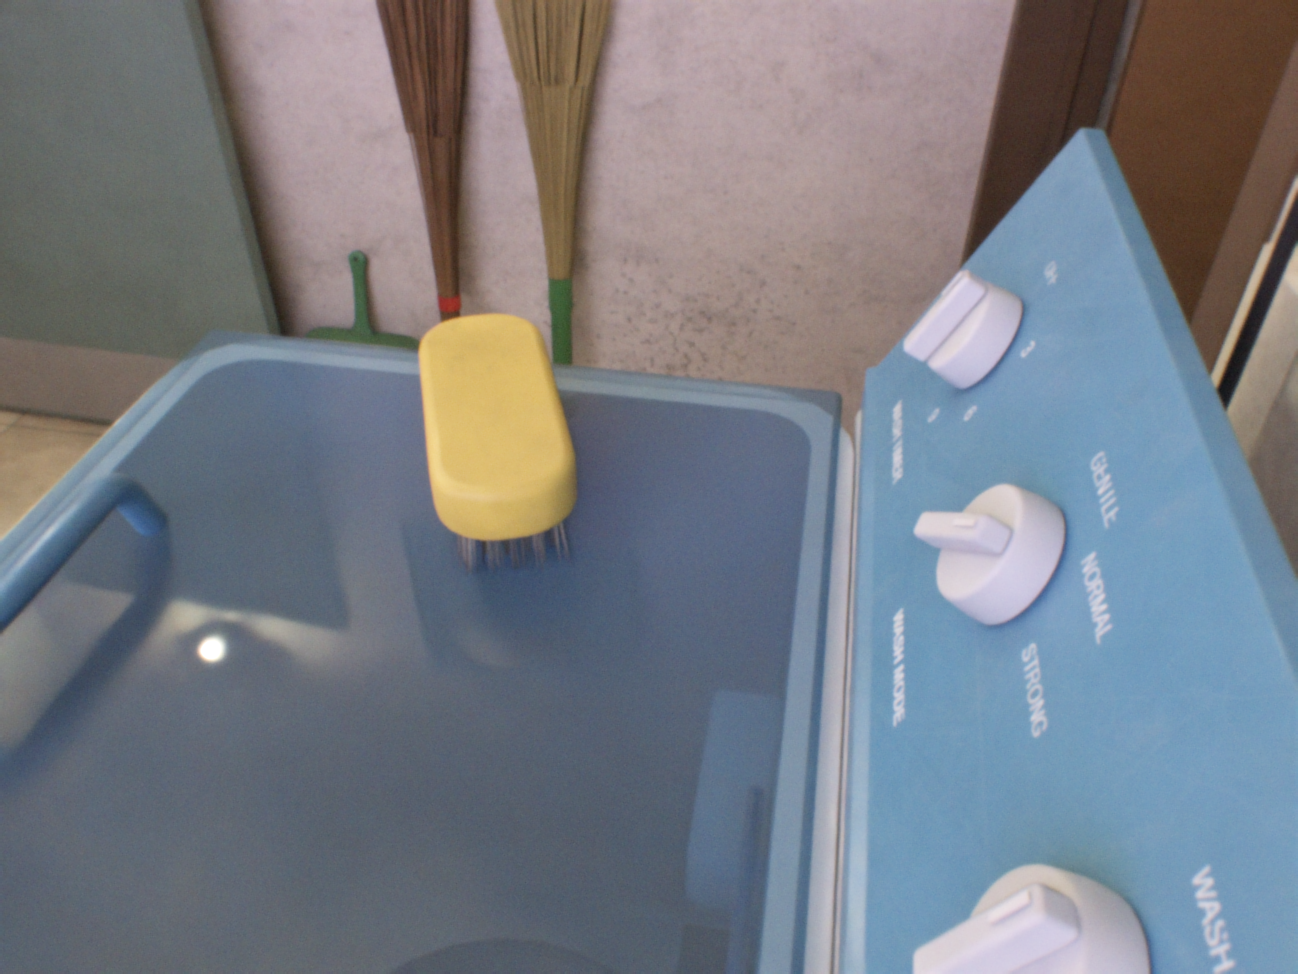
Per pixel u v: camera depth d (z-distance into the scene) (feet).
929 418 1.423
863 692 1.200
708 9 4.463
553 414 1.428
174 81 4.710
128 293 5.532
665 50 4.601
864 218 4.914
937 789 0.981
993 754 0.929
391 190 5.268
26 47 4.764
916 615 1.186
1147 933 0.684
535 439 1.383
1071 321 1.192
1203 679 0.747
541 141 4.764
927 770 1.012
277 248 5.604
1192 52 3.976
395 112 5.006
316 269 5.643
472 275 5.491
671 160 4.908
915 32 4.373
